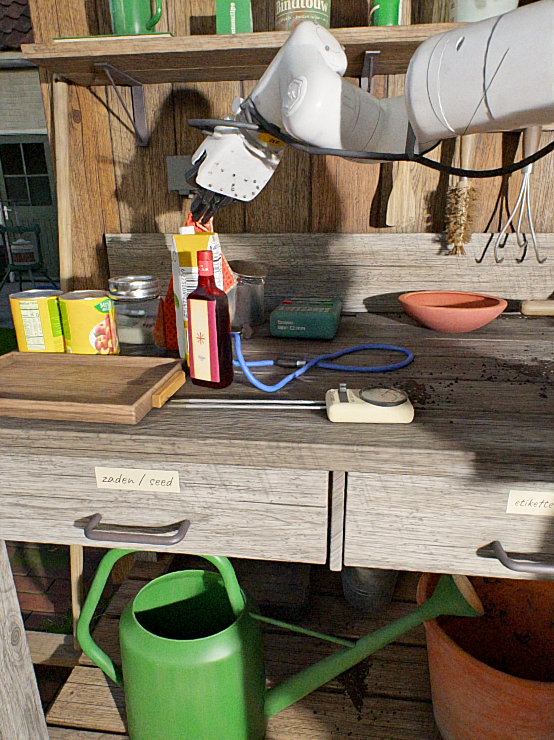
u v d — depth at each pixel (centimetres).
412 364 73.2
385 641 78.7
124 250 109.8
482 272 102.2
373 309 107.4
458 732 81.3
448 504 52.6
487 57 36.8
